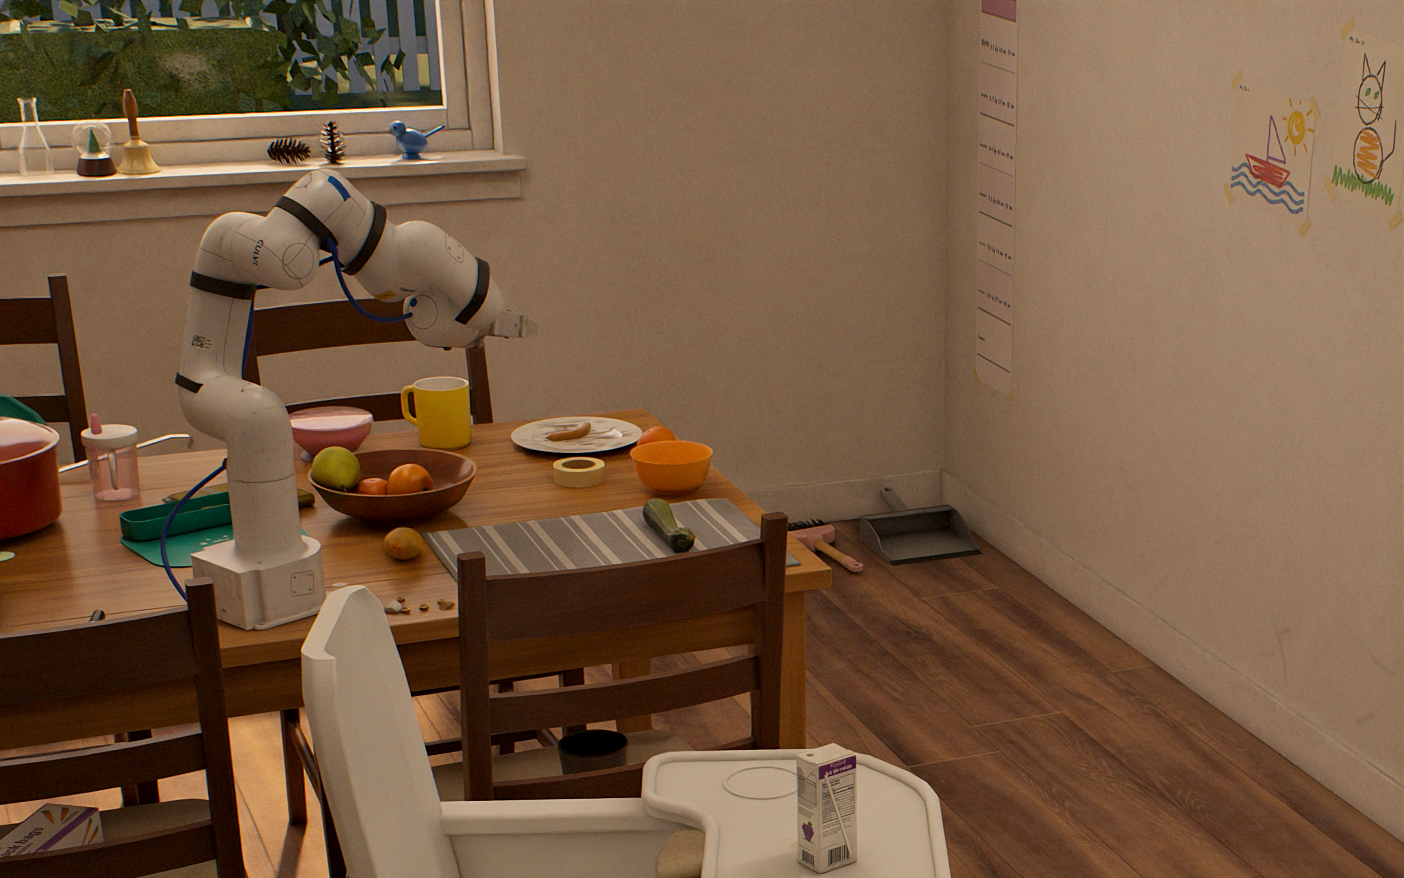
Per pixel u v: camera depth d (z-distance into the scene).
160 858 2.753
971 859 4.162
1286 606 4.535
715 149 5.361
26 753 4.441
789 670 3.326
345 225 2.949
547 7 5.085
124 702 2.953
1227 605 4.739
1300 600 4.486
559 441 3.751
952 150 5.577
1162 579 4.969
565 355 5.382
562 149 5.209
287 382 5.131
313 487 3.517
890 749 4.583
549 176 5.218
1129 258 4.881
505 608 2.770
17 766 2.622
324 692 2.169
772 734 3.035
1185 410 4.769
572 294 5.338
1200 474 4.755
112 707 2.949
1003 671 4.966
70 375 3.937
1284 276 4.359
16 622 2.987
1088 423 5.164
